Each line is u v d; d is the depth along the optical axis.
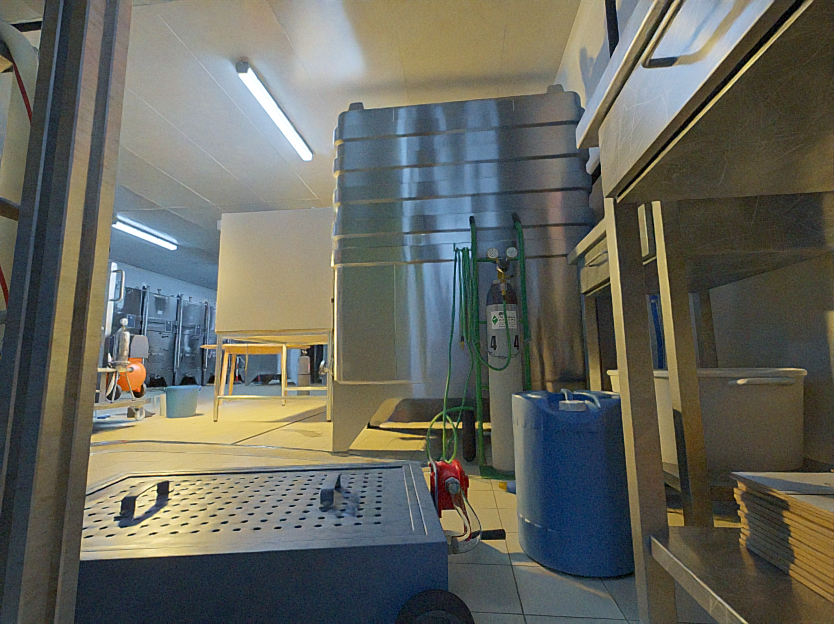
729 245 0.909
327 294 3.376
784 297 1.210
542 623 0.697
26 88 1.035
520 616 0.718
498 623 0.699
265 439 2.519
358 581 0.595
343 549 0.600
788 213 0.904
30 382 0.299
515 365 1.656
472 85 3.633
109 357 3.227
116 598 0.567
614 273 0.665
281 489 0.905
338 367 2.170
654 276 1.138
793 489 0.484
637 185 0.593
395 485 0.921
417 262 2.186
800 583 0.455
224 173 5.203
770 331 1.269
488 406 4.260
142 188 5.597
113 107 0.363
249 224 3.543
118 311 7.612
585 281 1.400
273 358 9.851
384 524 0.696
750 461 0.914
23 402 0.306
